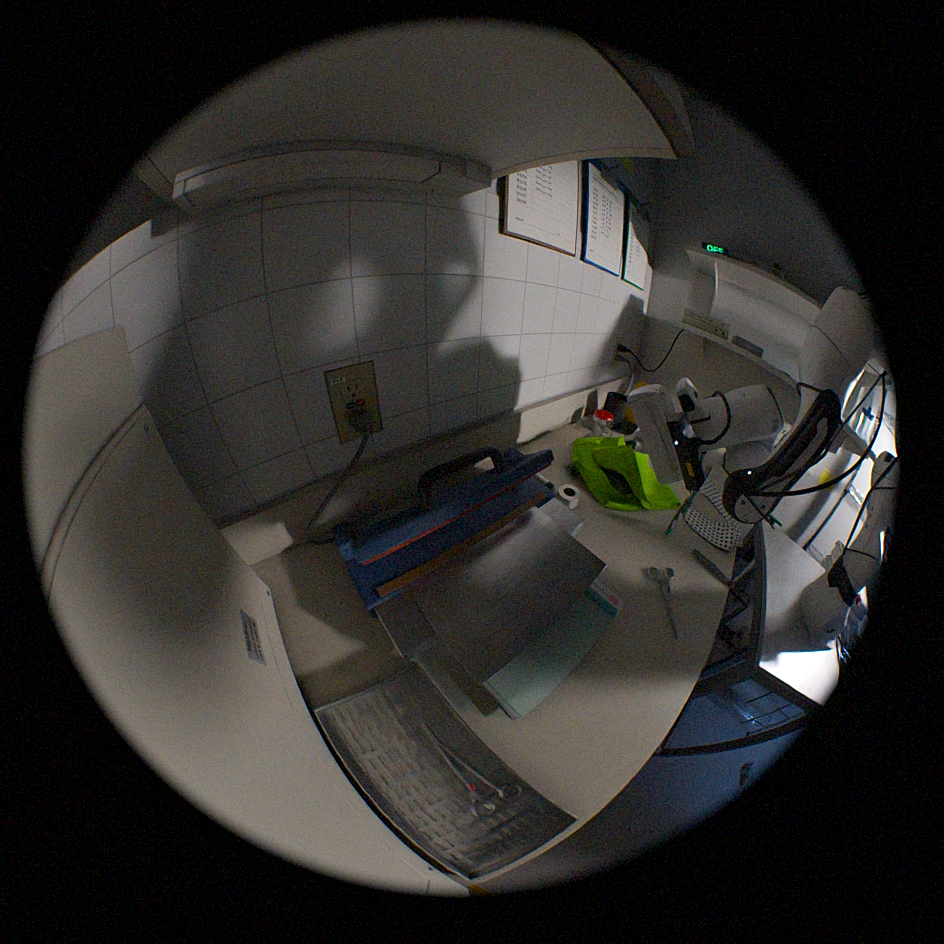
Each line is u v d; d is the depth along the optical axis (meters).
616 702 0.191
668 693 0.176
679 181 0.357
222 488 0.272
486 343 0.441
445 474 0.304
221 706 0.066
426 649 0.262
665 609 0.286
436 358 0.398
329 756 0.123
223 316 0.185
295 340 0.258
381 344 0.333
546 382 0.610
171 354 0.157
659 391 0.354
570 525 0.383
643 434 0.414
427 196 0.238
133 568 0.060
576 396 0.709
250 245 0.160
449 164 0.165
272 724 0.100
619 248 0.499
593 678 0.226
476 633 0.250
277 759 0.067
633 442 0.454
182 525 0.142
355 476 0.398
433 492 0.510
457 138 0.123
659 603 0.297
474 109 0.075
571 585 0.296
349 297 0.271
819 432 0.098
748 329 0.474
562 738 0.166
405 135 0.112
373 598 0.282
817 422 0.098
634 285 0.638
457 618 0.265
